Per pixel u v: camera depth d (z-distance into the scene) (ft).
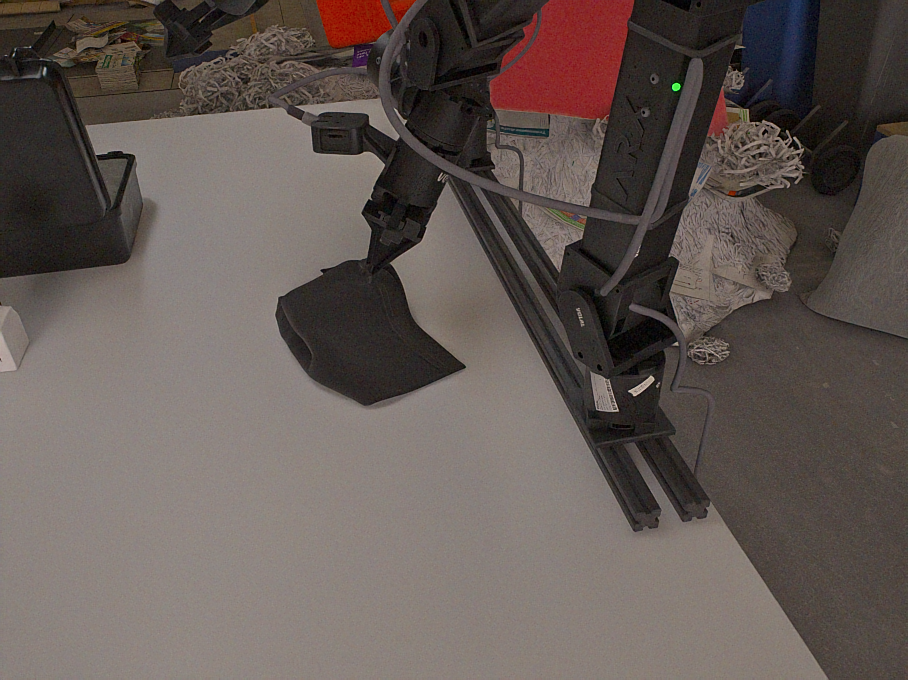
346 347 2.391
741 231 8.376
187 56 2.773
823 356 7.353
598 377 1.979
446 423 2.218
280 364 2.462
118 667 1.619
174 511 1.967
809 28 10.874
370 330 2.515
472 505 1.963
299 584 1.779
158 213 3.367
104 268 2.985
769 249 8.646
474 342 2.538
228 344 2.557
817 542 5.566
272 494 2.008
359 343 2.449
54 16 19.284
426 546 1.860
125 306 2.760
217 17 2.726
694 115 1.571
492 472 2.056
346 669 1.604
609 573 1.786
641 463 2.072
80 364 2.484
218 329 2.630
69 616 1.722
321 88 7.432
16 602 1.755
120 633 1.684
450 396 2.316
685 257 7.854
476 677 1.584
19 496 2.020
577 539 1.868
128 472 2.084
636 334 2.025
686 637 1.648
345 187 3.547
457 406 2.278
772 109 11.323
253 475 2.065
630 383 1.942
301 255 3.037
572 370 2.298
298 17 17.176
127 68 14.163
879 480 6.044
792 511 5.807
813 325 7.772
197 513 1.960
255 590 1.768
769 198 10.144
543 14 7.432
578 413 2.112
